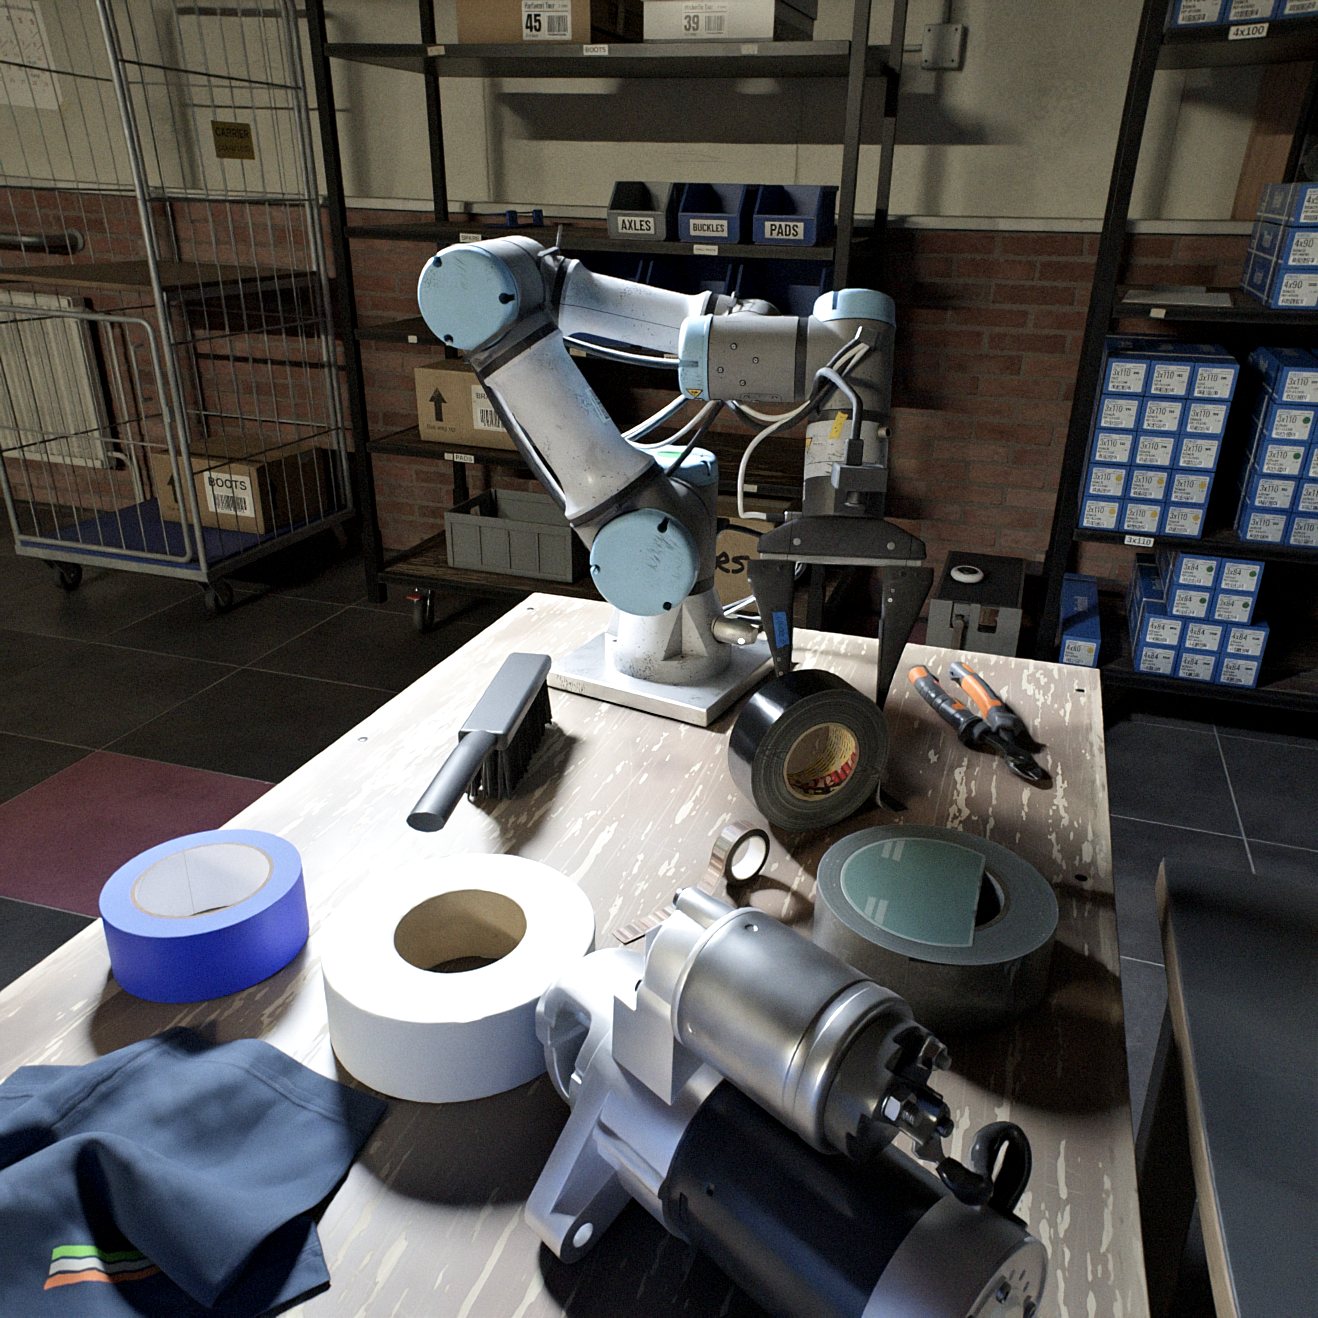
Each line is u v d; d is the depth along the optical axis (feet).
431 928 2.243
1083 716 3.440
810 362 2.705
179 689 9.472
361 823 2.790
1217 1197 1.794
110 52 8.873
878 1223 1.431
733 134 10.703
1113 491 8.265
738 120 10.644
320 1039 2.104
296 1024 2.139
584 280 3.075
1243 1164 1.854
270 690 9.486
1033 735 3.313
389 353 12.173
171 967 2.151
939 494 10.874
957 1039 2.136
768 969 1.483
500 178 11.561
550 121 11.191
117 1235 1.697
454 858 2.342
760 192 8.406
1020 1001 2.159
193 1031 2.097
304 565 12.489
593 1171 1.692
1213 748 8.875
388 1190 1.801
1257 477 7.986
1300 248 7.365
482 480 12.392
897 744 3.238
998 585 9.442
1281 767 8.616
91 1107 1.897
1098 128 9.780
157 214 12.416
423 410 10.037
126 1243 1.694
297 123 11.120
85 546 10.817
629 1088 1.668
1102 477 8.252
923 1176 1.509
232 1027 2.131
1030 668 3.772
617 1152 1.649
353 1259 1.692
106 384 13.486
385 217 11.594
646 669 3.449
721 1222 1.536
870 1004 1.416
